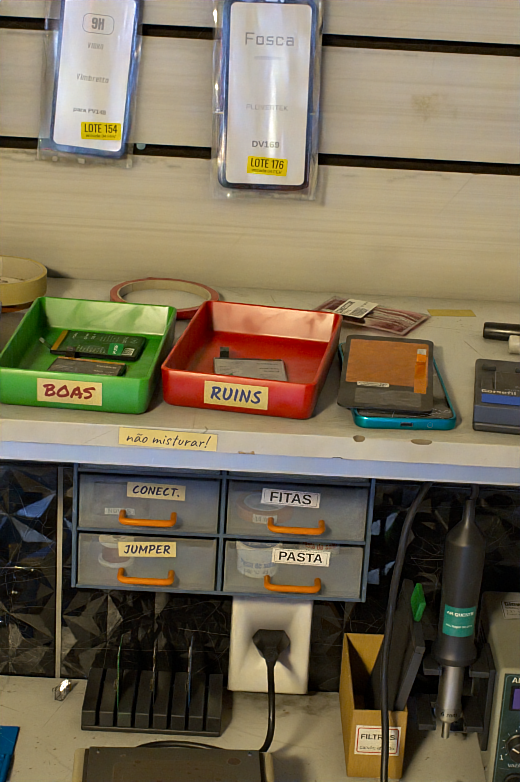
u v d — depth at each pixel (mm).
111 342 1391
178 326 1458
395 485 1650
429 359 1378
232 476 1509
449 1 1476
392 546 1672
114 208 1543
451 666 1545
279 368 1355
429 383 1329
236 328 1434
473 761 1624
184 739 1632
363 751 1578
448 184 1532
